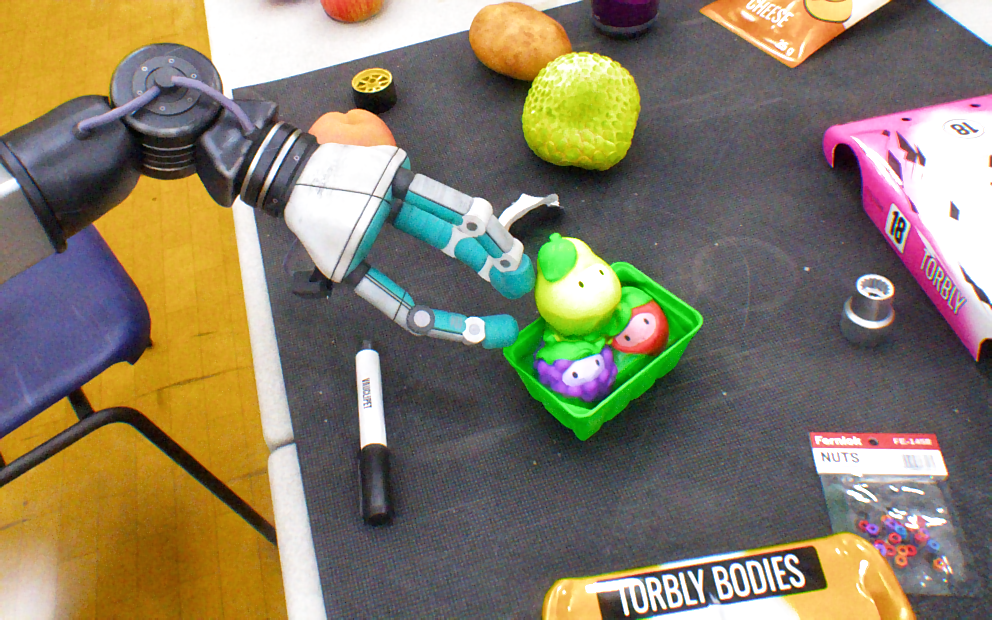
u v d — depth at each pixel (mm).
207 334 1732
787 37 892
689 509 570
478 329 598
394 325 711
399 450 629
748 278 696
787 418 606
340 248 580
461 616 541
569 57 767
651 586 478
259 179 590
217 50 1051
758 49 904
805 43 882
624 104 764
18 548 1456
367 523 593
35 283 1229
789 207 744
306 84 968
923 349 630
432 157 852
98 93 2398
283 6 1104
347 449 635
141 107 579
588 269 592
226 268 1855
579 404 593
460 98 913
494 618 538
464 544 573
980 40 865
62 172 553
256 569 1375
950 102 769
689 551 551
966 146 706
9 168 546
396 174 586
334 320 723
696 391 631
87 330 1142
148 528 1450
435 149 860
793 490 569
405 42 1009
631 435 613
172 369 1681
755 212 745
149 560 1410
